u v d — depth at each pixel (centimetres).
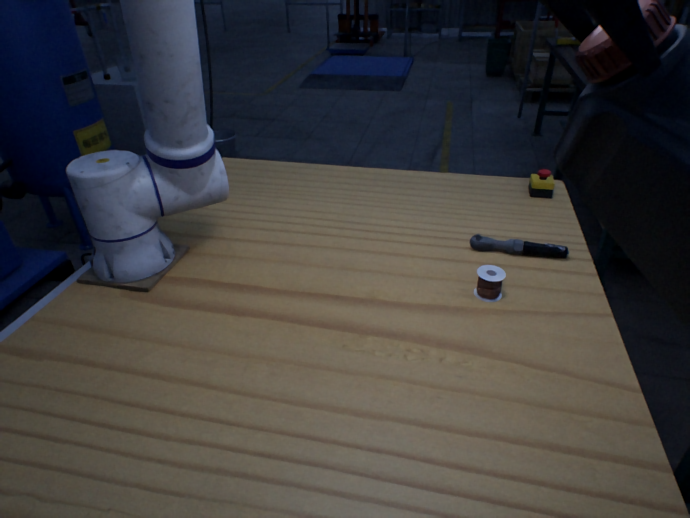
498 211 148.4
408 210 150.0
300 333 103.0
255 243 134.8
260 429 82.7
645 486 73.2
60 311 110.9
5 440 82.1
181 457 78.5
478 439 80.3
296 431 82.2
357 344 99.8
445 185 165.2
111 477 75.9
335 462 77.1
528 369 93.2
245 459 77.9
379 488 73.4
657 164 39.3
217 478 75.3
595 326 103.3
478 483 73.8
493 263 124.3
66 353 99.3
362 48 753.5
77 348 100.5
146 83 96.0
